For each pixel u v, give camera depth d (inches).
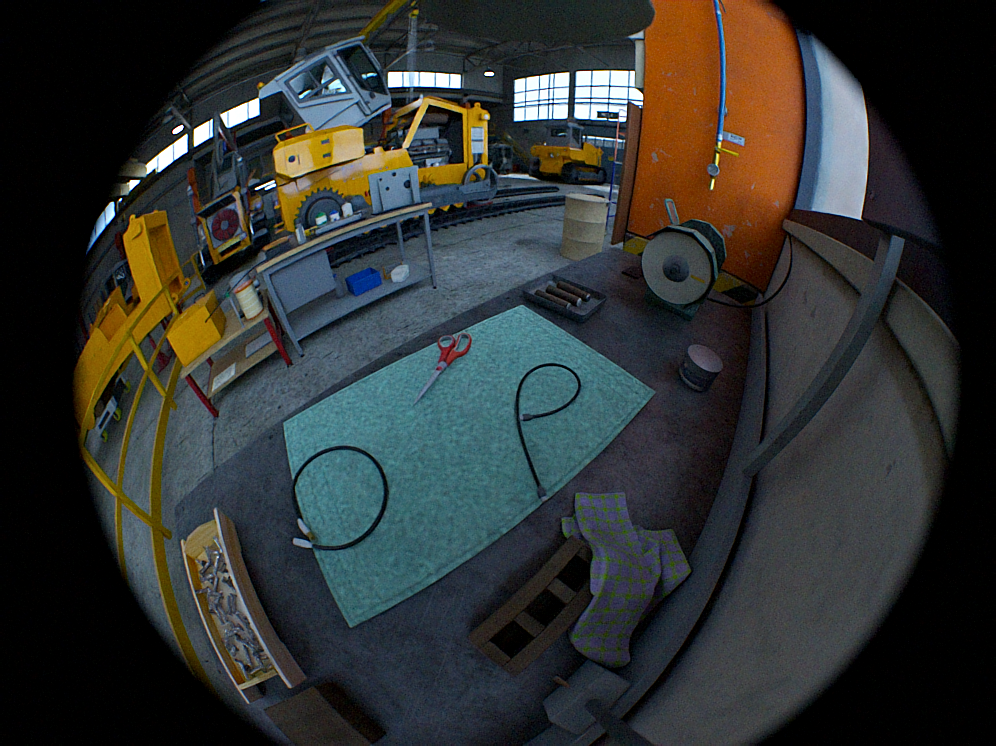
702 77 19.49
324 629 7.20
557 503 13.92
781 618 3.19
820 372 6.90
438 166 162.70
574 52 359.28
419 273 100.05
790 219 23.68
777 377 17.25
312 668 5.00
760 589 5.53
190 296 140.25
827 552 3.29
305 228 109.68
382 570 10.40
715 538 9.68
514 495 14.10
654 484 14.47
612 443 16.73
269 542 9.87
